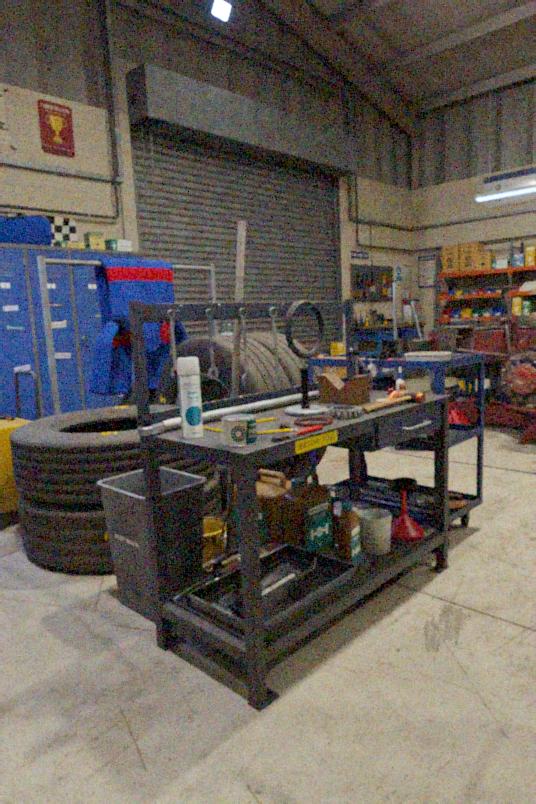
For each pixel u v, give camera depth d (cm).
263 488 249.7
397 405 208.9
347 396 217.2
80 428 322.9
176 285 635.0
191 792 130.3
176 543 203.8
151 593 201.4
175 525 202.4
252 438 153.3
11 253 450.6
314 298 815.2
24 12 490.6
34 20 499.1
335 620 201.1
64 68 524.3
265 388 295.5
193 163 640.4
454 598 212.7
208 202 660.3
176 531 203.1
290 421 186.5
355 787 129.6
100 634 199.0
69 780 135.4
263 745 143.7
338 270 847.5
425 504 271.3
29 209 493.3
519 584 221.2
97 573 248.4
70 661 183.7
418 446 248.3
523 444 444.5
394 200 936.4
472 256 873.7
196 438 165.6
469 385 634.8
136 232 583.1
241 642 161.6
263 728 149.6
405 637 188.6
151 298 354.6
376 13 740.0
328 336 845.8
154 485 179.5
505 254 876.9
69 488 239.6
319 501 219.4
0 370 450.9
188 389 163.1
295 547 213.8
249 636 154.1
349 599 185.9
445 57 809.1
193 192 643.4
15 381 333.9
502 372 420.3
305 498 214.9
